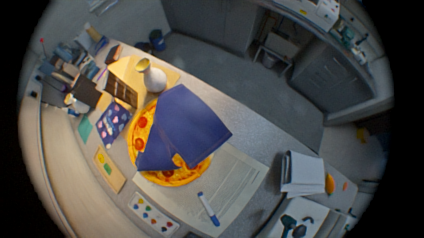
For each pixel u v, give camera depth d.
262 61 1.484
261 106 1.292
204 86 0.385
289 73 1.440
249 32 1.050
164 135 0.317
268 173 0.282
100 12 0.605
